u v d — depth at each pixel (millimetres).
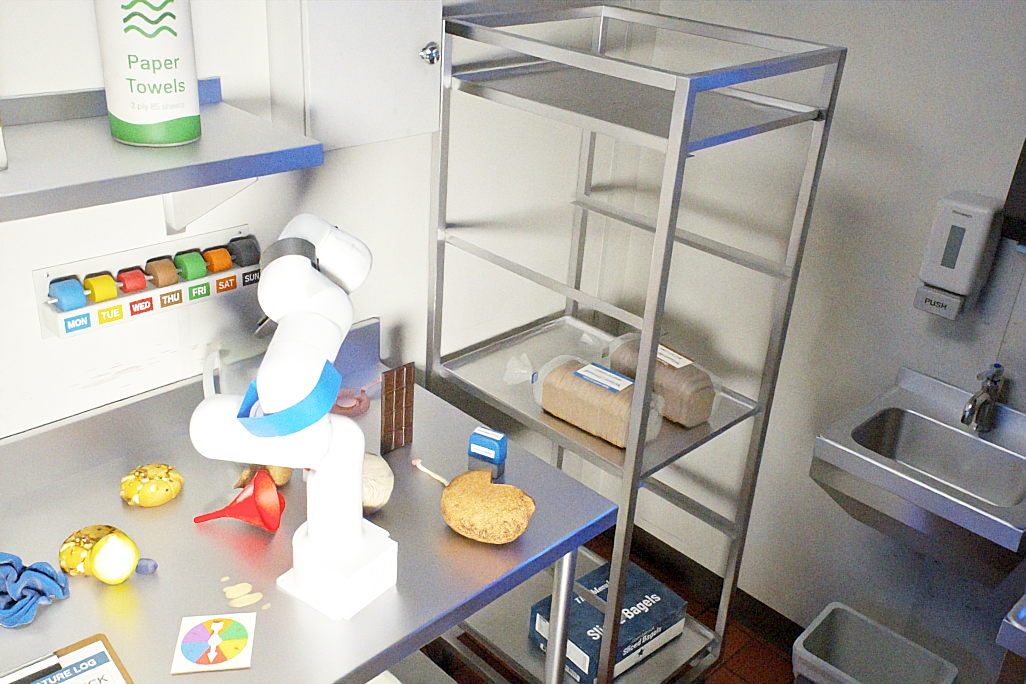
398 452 1859
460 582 1546
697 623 2506
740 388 2620
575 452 2004
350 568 1446
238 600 1484
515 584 1597
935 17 2046
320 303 1228
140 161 1388
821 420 2473
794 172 2348
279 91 1764
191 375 1873
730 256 2149
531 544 1640
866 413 2167
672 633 2452
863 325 2326
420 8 1809
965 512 1888
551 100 1921
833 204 2300
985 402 2092
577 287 2523
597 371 2076
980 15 1988
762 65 1692
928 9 2051
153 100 1422
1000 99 2000
